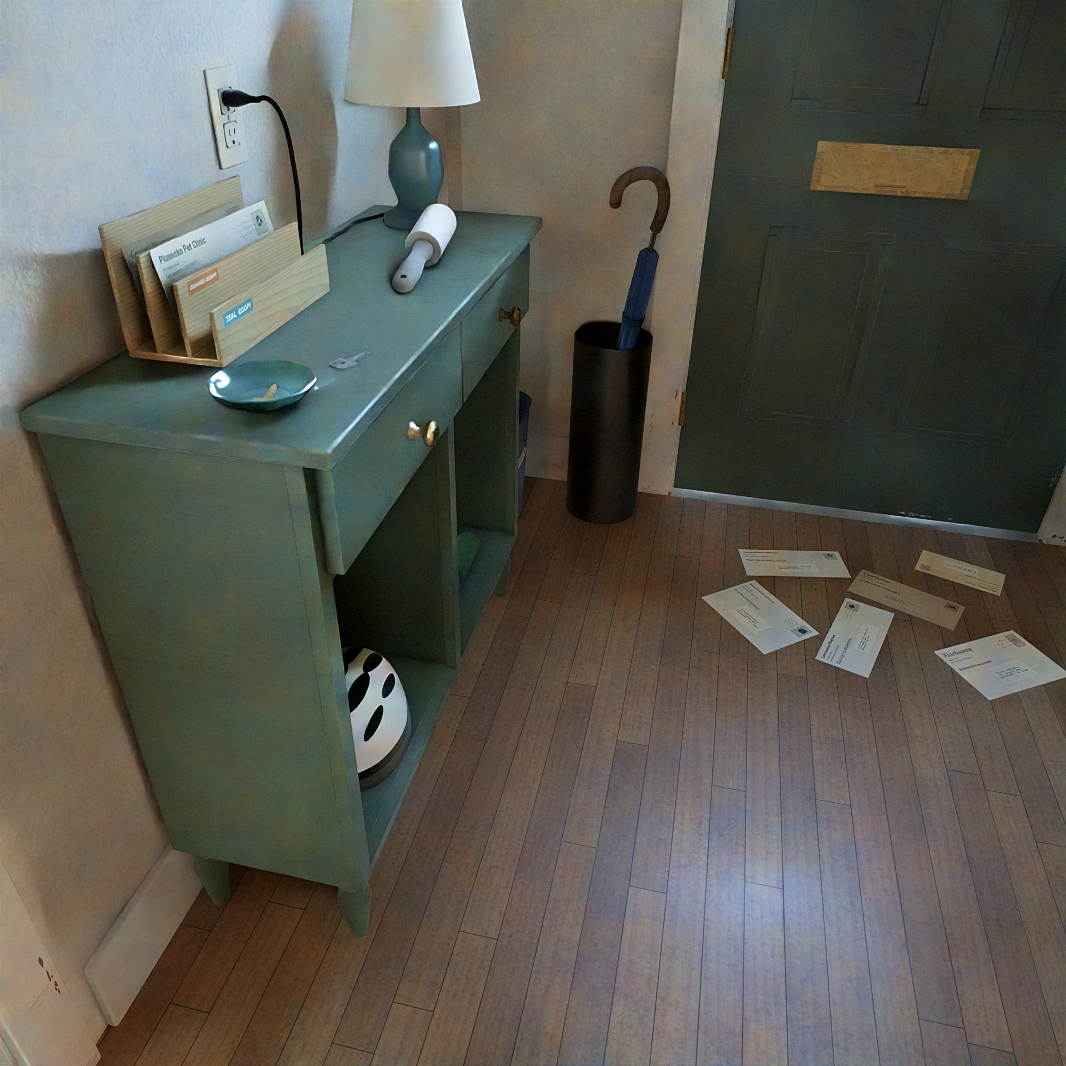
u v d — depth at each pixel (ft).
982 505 6.911
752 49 5.600
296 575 2.760
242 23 3.585
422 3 3.906
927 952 3.957
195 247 3.014
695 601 6.158
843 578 6.431
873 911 4.127
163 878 3.795
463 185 6.460
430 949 3.922
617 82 5.864
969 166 5.671
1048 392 6.333
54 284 2.761
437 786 4.710
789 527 7.018
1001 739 5.086
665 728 5.108
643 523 7.026
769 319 6.500
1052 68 5.293
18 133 2.542
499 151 6.274
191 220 3.169
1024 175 5.638
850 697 5.361
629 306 5.946
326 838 3.500
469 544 5.526
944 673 5.565
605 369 6.259
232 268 3.080
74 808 3.211
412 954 3.901
